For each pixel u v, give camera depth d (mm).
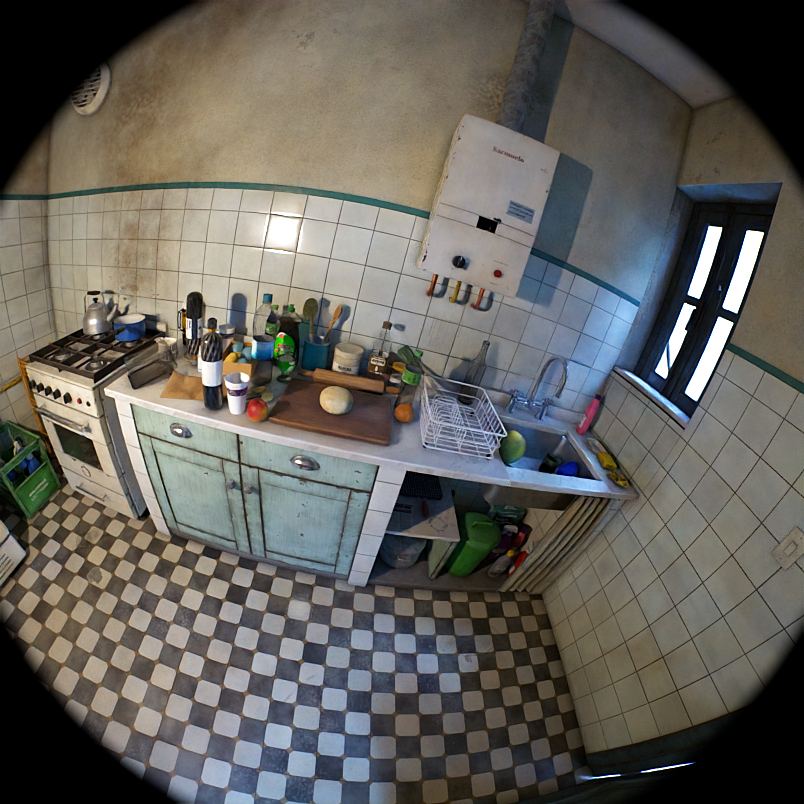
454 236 956
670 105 728
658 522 958
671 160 883
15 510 821
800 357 462
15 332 867
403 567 1495
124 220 975
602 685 850
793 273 463
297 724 736
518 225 932
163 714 563
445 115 898
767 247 546
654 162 907
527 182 852
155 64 601
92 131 691
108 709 470
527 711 913
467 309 1309
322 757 642
